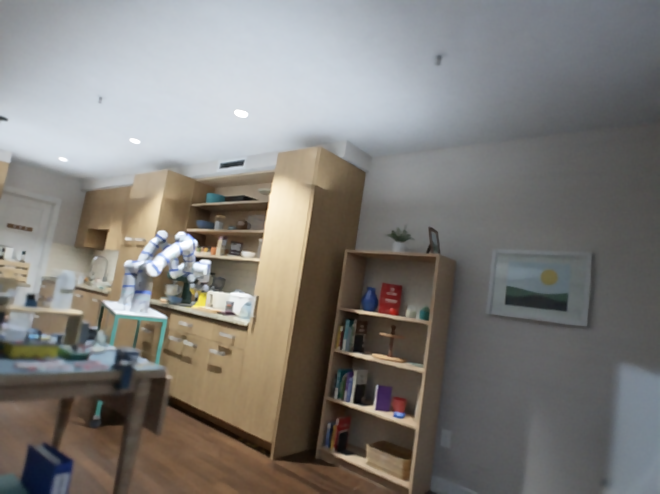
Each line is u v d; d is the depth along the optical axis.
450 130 3.016
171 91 3.056
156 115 3.557
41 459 1.882
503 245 2.928
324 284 3.401
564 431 2.513
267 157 4.068
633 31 1.807
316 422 3.398
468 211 3.129
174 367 3.953
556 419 2.549
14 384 1.492
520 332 2.761
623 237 2.506
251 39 2.275
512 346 2.775
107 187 6.309
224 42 2.340
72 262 6.816
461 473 2.829
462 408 2.901
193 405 3.679
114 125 3.959
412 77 2.410
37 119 4.115
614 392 2.400
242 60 2.498
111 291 5.005
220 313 3.897
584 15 1.758
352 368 3.462
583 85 2.245
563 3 1.711
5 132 4.722
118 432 3.114
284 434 3.119
